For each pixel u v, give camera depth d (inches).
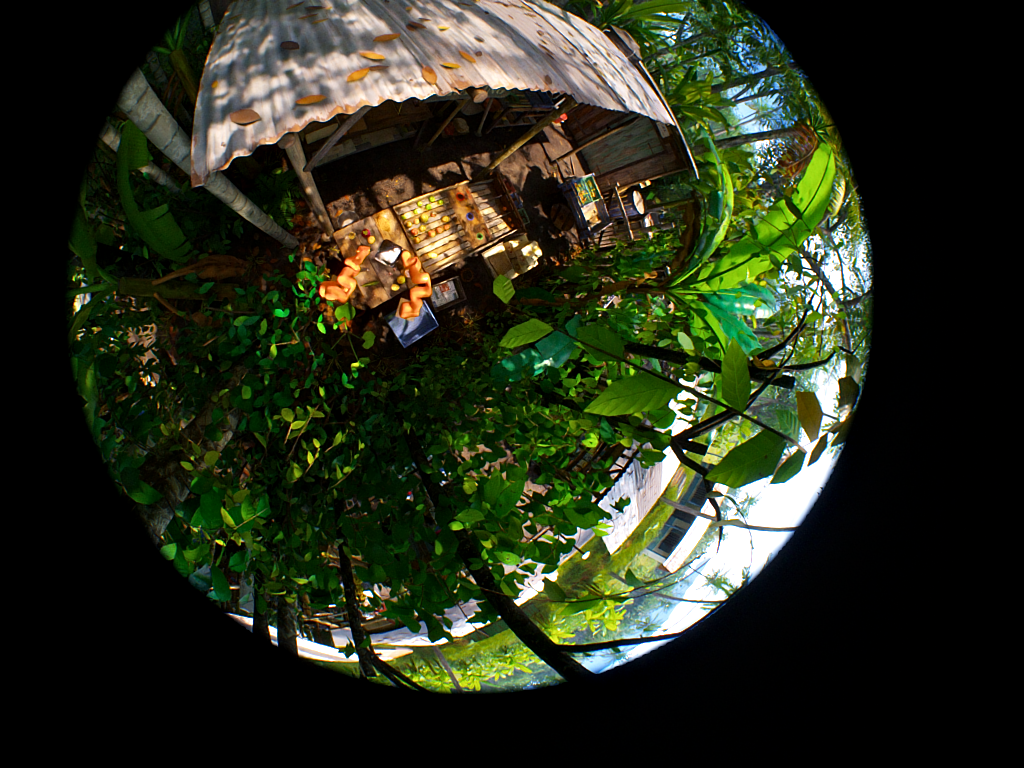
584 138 173.72
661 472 100.94
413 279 69.67
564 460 54.50
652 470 91.97
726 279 48.42
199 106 9.64
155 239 21.69
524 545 22.15
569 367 85.32
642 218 181.97
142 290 19.25
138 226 15.26
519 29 33.16
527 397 62.90
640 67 91.98
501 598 15.92
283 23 12.44
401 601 22.10
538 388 69.85
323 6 15.10
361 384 94.89
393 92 20.94
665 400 6.80
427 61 22.36
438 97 37.66
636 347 59.85
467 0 28.03
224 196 31.15
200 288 28.77
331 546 63.12
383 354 115.74
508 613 12.51
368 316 112.64
